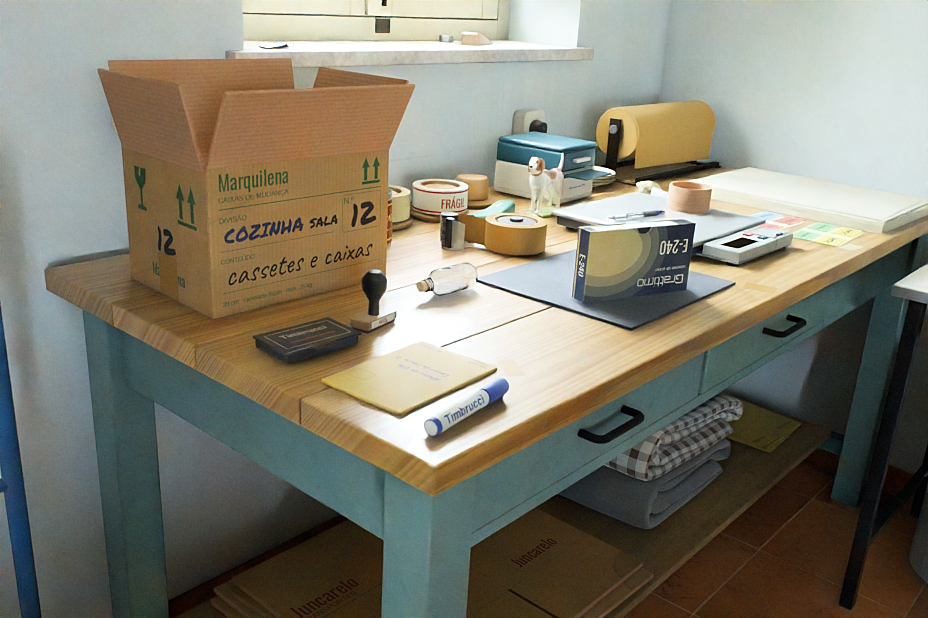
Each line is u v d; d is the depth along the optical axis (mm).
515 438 917
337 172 1237
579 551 1696
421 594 938
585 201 1954
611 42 2356
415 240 1572
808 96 2330
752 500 1996
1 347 1063
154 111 1109
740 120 2467
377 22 2019
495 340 1136
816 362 2474
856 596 1931
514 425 913
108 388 1336
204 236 1124
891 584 2024
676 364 1167
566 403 977
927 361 2278
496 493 999
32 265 1351
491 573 1617
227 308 1165
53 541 1501
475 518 980
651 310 1265
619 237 1270
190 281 1174
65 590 1543
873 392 2233
